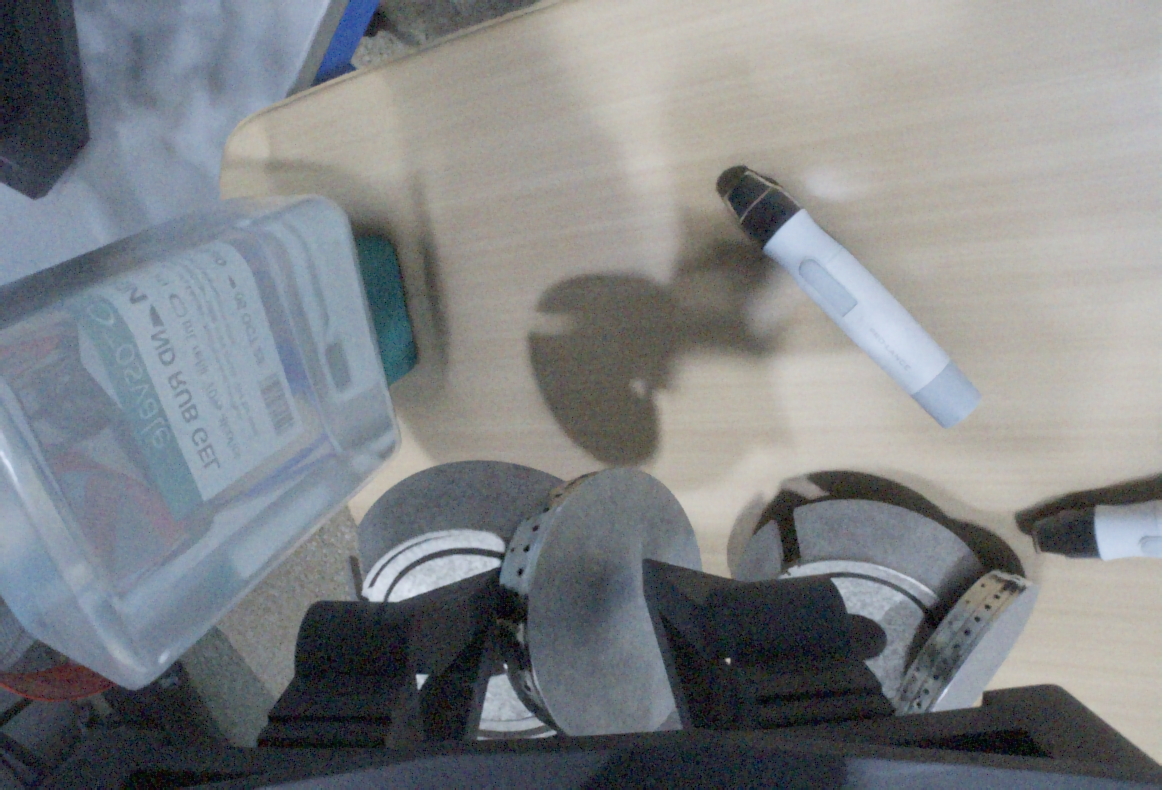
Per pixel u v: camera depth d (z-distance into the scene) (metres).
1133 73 0.164
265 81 0.334
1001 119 0.182
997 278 0.203
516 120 0.245
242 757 0.094
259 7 0.315
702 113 0.218
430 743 0.076
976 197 0.195
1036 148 0.182
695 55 0.210
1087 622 0.242
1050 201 0.186
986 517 0.241
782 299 0.236
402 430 0.348
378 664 0.114
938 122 0.190
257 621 2.445
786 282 0.233
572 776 0.074
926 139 0.193
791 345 0.243
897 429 0.240
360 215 0.295
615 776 0.074
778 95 0.205
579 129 0.237
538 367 0.294
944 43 0.180
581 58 0.225
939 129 0.191
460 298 0.294
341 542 1.948
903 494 0.251
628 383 0.279
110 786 0.088
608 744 0.074
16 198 0.478
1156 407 0.199
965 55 0.179
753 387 0.257
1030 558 0.240
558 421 0.304
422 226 0.284
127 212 0.429
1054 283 0.196
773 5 0.193
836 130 0.203
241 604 2.435
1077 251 0.189
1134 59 0.163
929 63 0.184
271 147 0.297
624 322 0.267
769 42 0.199
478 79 0.243
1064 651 0.252
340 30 0.326
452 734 0.144
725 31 0.202
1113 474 0.214
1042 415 0.216
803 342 0.241
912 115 0.192
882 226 0.211
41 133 0.415
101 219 0.444
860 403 0.242
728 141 0.219
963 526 0.246
